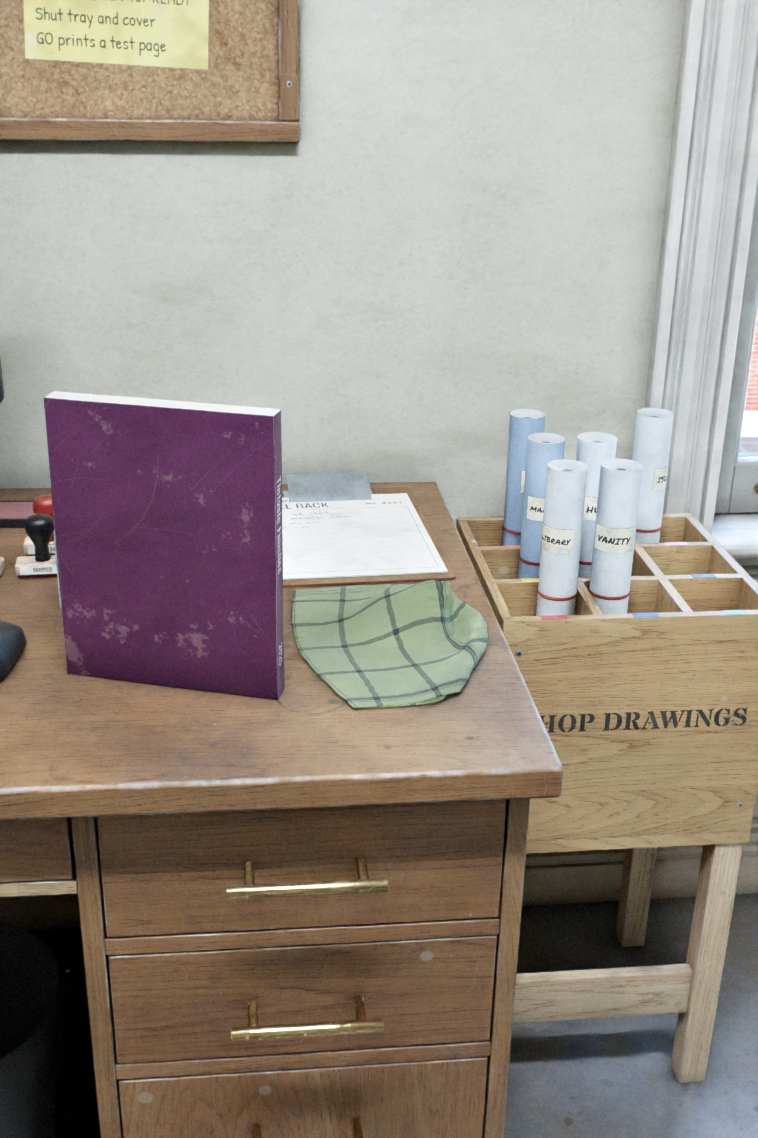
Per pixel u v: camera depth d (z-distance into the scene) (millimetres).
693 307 1734
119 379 1708
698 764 1533
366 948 1179
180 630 1180
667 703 1494
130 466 1126
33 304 1657
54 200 1609
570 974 1668
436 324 1726
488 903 1173
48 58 1532
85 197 1612
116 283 1658
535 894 2093
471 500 1832
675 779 1538
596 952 1995
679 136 1637
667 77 1631
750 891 2139
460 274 1702
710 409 1791
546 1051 1797
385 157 1633
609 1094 1725
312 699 1190
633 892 1966
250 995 1186
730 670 1485
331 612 1357
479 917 1179
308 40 1568
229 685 1191
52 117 1560
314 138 1614
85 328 1677
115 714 1156
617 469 1463
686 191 1670
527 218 1683
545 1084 1739
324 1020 1207
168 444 1110
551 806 1534
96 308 1668
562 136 1646
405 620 1292
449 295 1712
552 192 1673
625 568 1485
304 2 1550
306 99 1595
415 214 1665
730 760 1536
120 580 1173
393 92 1602
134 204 1622
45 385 1701
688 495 1851
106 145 1590
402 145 1629
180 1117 1236
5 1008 1581
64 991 1888
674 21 1605
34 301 1656
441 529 1607
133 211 1625
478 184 1658
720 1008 1884
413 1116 1268
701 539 1697
